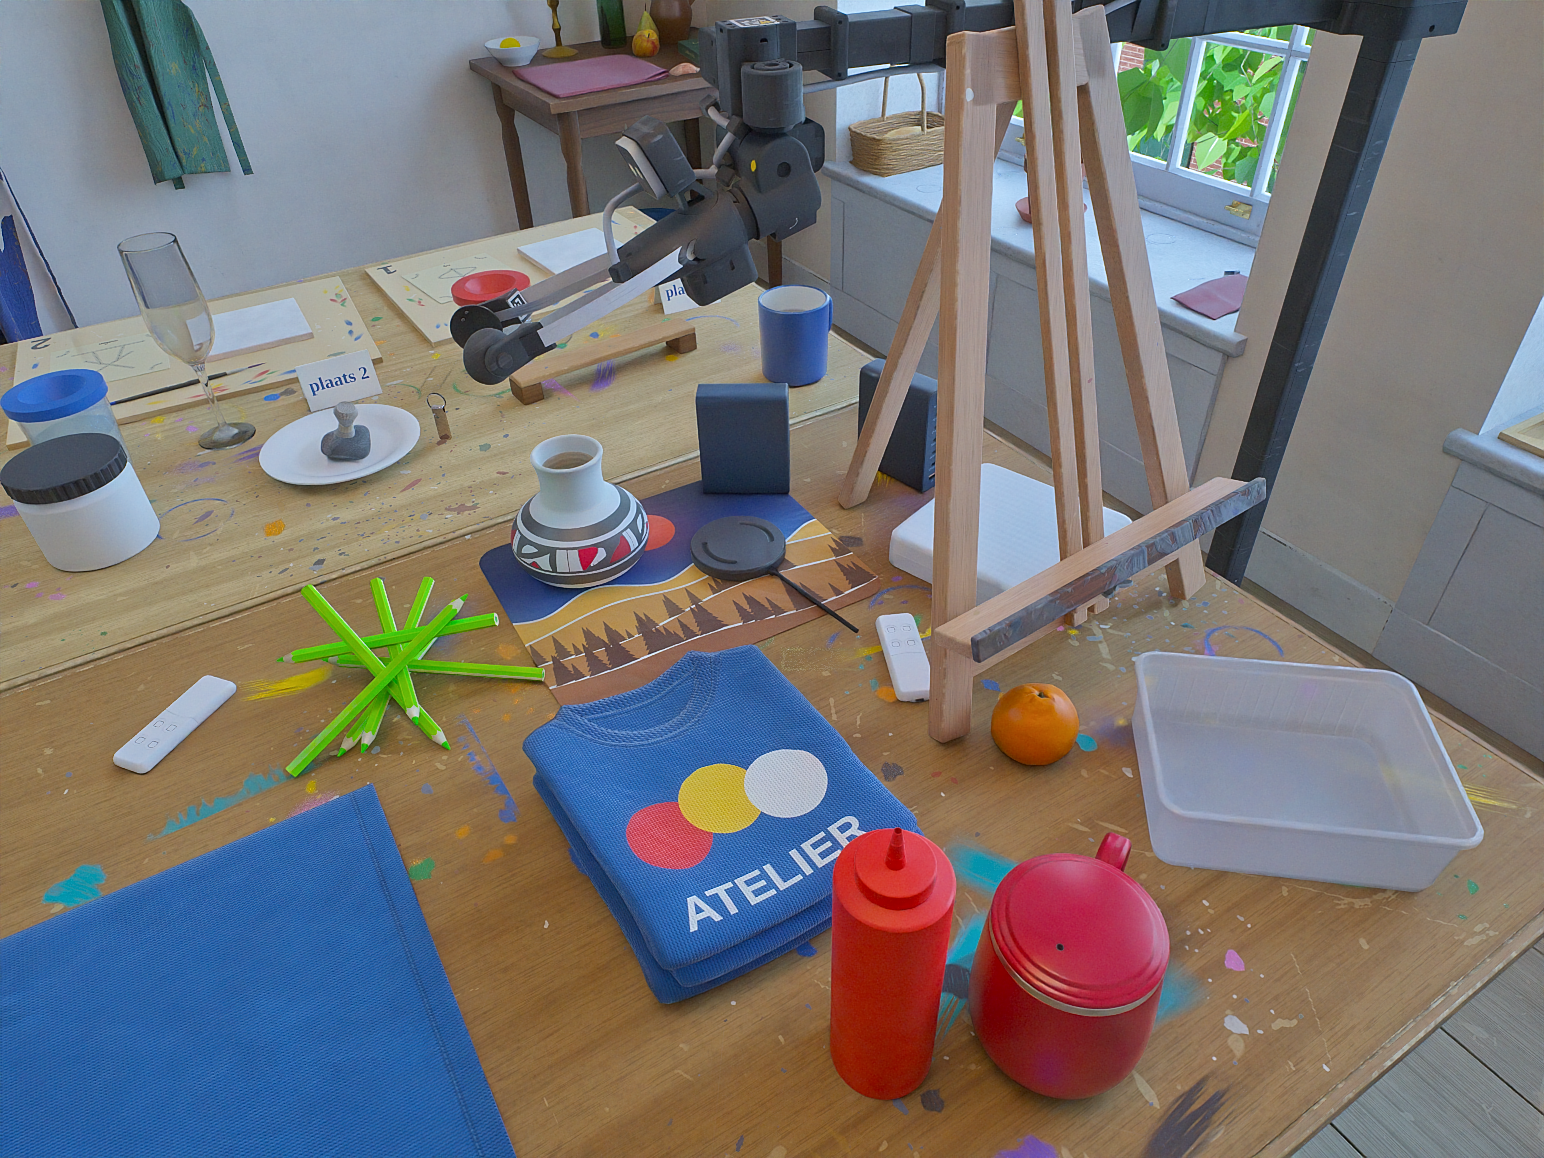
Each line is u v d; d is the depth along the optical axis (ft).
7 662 2.709
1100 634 2.658
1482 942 1.939
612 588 2.867
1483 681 5.477
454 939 2.015
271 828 2.228
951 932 1.992
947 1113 1.724
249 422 3.704
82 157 8.049
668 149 2.320
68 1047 1.849
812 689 2.533
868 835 1.550
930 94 9.162
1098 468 2.344
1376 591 5.907
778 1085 1.770
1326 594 6.144
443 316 4.329
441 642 2.716
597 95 7.938
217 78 8.129
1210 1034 1.816
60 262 8.333
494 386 3.865
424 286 4.586
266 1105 1.756
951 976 1.918
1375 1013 1.837
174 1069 1.811
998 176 8.578
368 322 4.368
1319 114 5.245
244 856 2.168
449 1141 1.699
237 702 2.561
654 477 3.325
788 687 2.263
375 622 2.790
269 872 2.136
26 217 8.062
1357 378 5.560
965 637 2.116
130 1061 1.825
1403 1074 4.112
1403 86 3.127
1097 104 2.097
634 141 2.332
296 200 9.001
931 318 2.573
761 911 1.827
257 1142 1.708
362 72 8.753
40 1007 1.913
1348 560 5.995
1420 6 2.912
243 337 4.160
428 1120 1.727
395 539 3.097
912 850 1.484
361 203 9.292
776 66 2.360
